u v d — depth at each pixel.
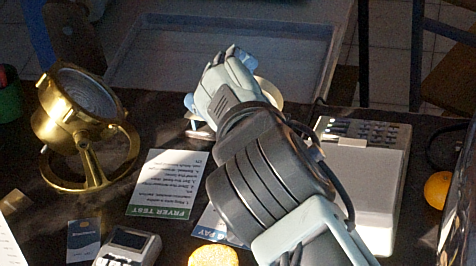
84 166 1.262
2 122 1.422
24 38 3.246
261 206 0.619
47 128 1.248
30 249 1.230
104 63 1.707
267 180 0.615
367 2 2.395
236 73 0.750
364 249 0.643
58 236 1.245
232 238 0.727
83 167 1.343
